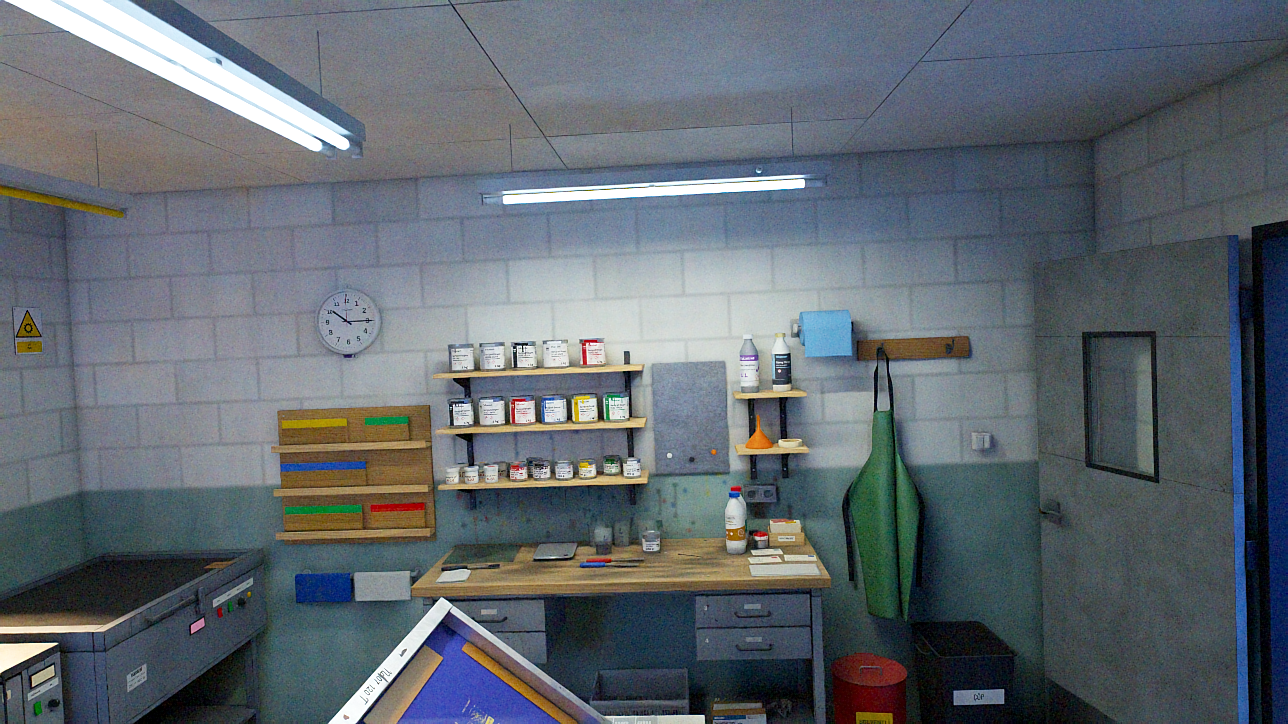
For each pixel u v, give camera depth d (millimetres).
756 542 3342
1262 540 2488
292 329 3641
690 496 3551
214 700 3718
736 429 3530
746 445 3403
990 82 2498
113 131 2626
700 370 3517
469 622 1662
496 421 3393
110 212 2660
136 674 2765
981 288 3446
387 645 3658
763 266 3501
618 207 3532
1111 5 1913
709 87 2429
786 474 3509
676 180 2690
